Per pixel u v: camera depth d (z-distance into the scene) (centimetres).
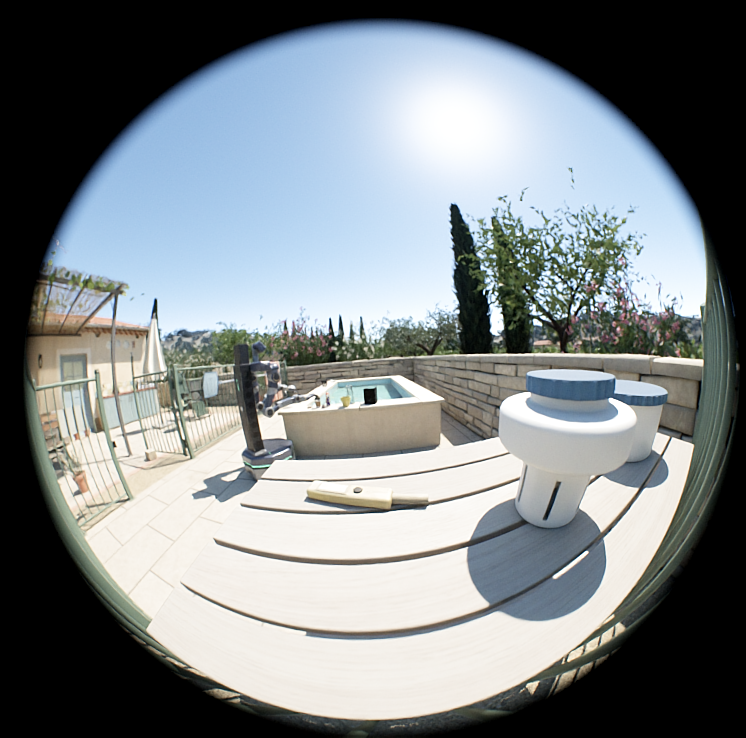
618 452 7.8
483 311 624.9
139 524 45.7
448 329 753.5
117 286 95.9
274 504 23.7
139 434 199.8
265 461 142.6
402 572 13.5
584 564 6.8
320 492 25.3
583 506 13.8
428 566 13.8
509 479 25.3
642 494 8.3
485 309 643.3
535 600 6.4
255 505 22.9
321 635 21.8
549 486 14.0
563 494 12.7
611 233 130.3
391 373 538.6
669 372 22.8
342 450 200.2
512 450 15.8
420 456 38.1
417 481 29.6
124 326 239.8
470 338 670.8
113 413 195.2
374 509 23.9
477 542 16.3
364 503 23.8
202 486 118.6
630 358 45.4
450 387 297.0
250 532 17.2
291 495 26.4
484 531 16.8
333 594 10.9
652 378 33.1
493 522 17.8
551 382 13.9
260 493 25.9
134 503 59.5
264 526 18.9
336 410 192.5
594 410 11.1
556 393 13.4
